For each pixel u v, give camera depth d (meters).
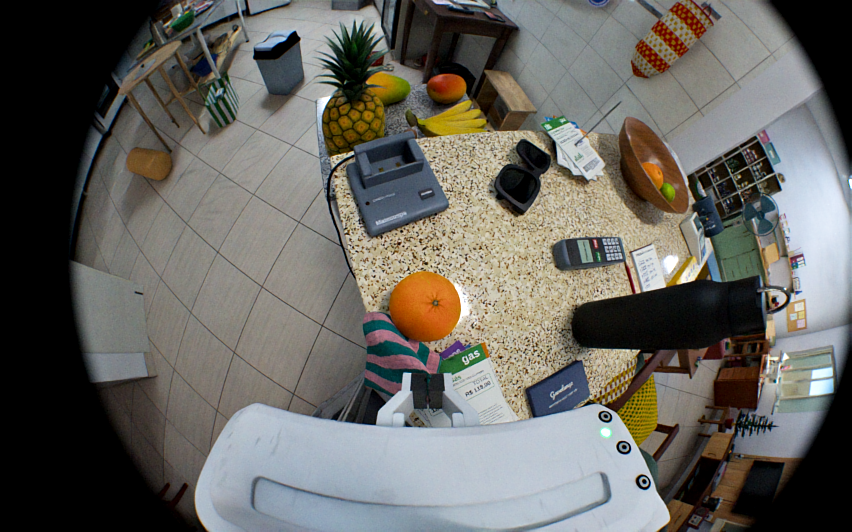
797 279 1.356
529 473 0.068
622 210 0.444
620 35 0.632
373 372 0.306
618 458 0.068
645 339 0.203
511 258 0.329
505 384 0.278
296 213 1.155
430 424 0.235
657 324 0.188
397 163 0.296
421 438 0.083
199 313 0.808
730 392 1.681
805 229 1.174
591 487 0.059
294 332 0.997
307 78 1.408
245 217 1.044
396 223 0.277
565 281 0.347
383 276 0.274
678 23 0.338
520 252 0.336
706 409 1.806
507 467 0.072
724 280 2.621
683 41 0.376
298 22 1.586
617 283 0.382
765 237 1.969
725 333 0.124
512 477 0.067
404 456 0.074
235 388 0.785
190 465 0.438
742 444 0.992
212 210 0.968
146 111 0.741
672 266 0.465
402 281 0.229
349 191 0.288
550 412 0.268
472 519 0.051
